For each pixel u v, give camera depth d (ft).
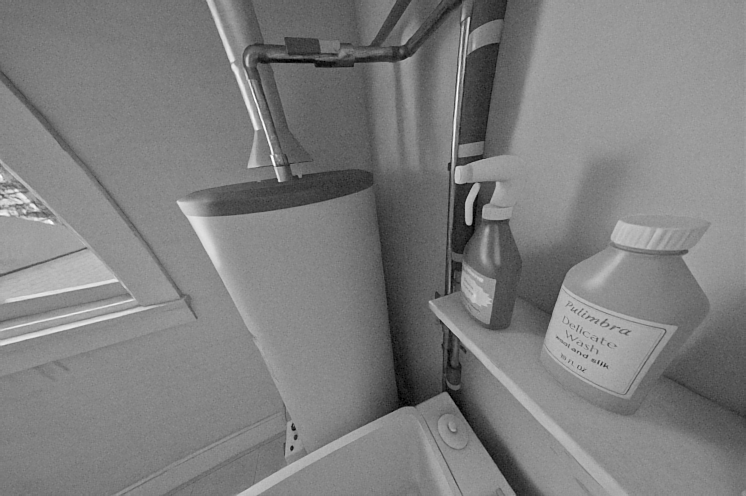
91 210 2.348
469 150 1.144
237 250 1.392
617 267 0.612
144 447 3.704
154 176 2.427
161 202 2.525
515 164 0.824
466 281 1.137
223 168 2.571
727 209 0.664
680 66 0.681
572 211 0.944
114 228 2.447
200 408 3.764
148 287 2.753
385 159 2.609
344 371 2.002
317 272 1.517
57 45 2.013
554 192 0.987
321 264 1.506
